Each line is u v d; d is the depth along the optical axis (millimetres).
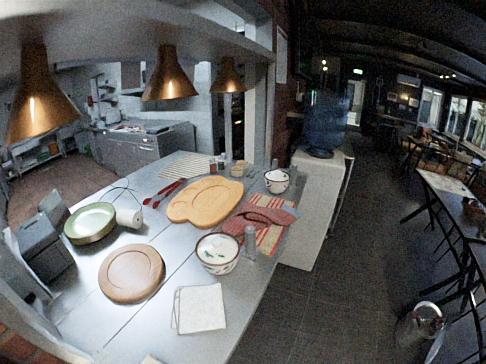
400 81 4427
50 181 2878
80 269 424
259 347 891
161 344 286
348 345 804
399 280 1156
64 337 226
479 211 697
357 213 2074
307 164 1046
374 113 5465
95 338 257
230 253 437
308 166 1049
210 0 1742
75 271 413
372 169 3249
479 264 402
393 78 4584
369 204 2224
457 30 796
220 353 281
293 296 1224
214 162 984
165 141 2225
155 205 727
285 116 1250
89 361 189
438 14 788
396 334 744
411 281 1105
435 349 455
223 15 1794
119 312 336
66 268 404
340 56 4954
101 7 140
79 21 143
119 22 196
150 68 555
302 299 1192
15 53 118
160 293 405
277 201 773
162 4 219
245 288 431
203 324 333
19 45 107
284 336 948
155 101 2858
